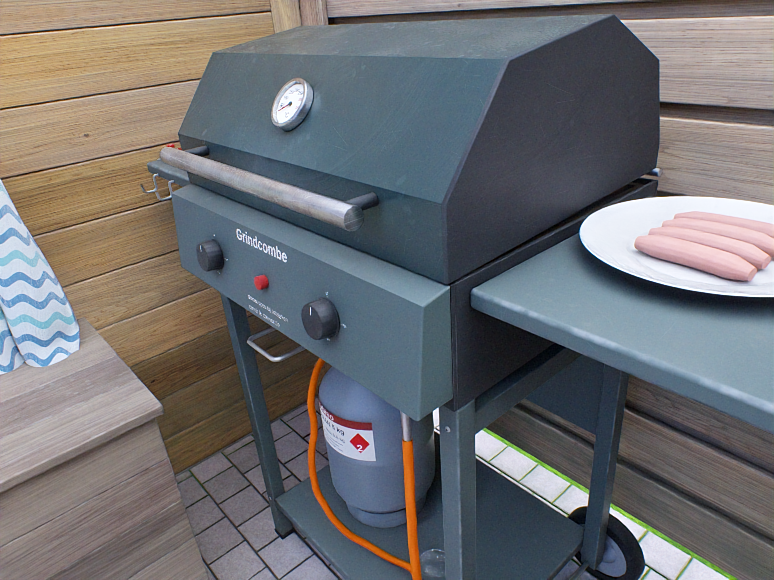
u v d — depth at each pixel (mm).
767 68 750
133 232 1307
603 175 700
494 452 1570
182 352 1482
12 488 848
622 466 1178
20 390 1018
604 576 1193
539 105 573
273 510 1337
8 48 1056
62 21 1098
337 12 1342
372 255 648
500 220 588
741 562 1044
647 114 728
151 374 1442
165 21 1222
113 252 1291
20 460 853
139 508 1003
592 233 641
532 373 738
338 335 675
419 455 1132
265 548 1348
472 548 765
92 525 953
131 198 1282
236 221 807
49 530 906
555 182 634
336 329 667
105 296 1308
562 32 579
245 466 1594
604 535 1125
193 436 1582
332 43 792
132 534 1009
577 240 673
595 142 665
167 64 1247
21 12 1053
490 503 1246
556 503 1401
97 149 1206
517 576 1087
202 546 1366
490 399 694
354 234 656
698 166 857
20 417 947
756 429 934
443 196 529
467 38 644
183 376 1505
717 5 783
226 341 1561
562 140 619
